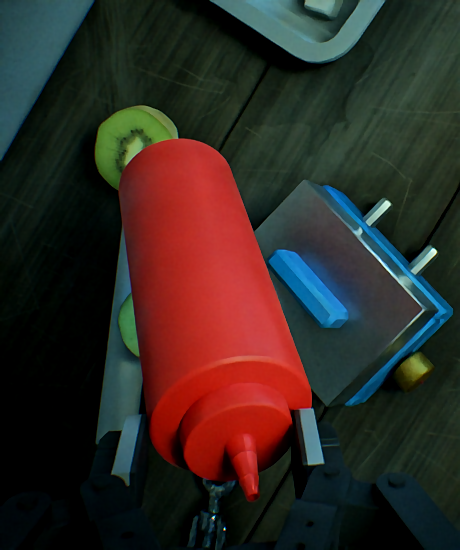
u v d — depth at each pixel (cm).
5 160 57.7
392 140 48.5
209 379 25.4
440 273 46.2
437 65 48.4
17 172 57.2
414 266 44.8
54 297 54.4
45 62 57.2
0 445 53.8
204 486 47.5
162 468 49.7
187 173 35.1
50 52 57.2
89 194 54.9
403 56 49.2
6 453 53.5
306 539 19.4
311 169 49.9
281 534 19.5
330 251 42.4
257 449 26.3
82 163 55.5
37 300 54.8
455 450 44.2
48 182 56.1
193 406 25.5
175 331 26.9
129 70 55.5
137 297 30.3
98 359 52.5
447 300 45.8
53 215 55.5
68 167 55.8
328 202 43.4
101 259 53.7
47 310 54.4
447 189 46.9
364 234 43.9
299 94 51.0
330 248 42.4
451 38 48.4
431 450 44.7
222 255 30.2
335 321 39.9
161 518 49.2
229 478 26.6
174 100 53.9
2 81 55.0
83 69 56.8
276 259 41.0
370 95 49.4
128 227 34.2
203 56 53.8
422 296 42.3
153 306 28.7
